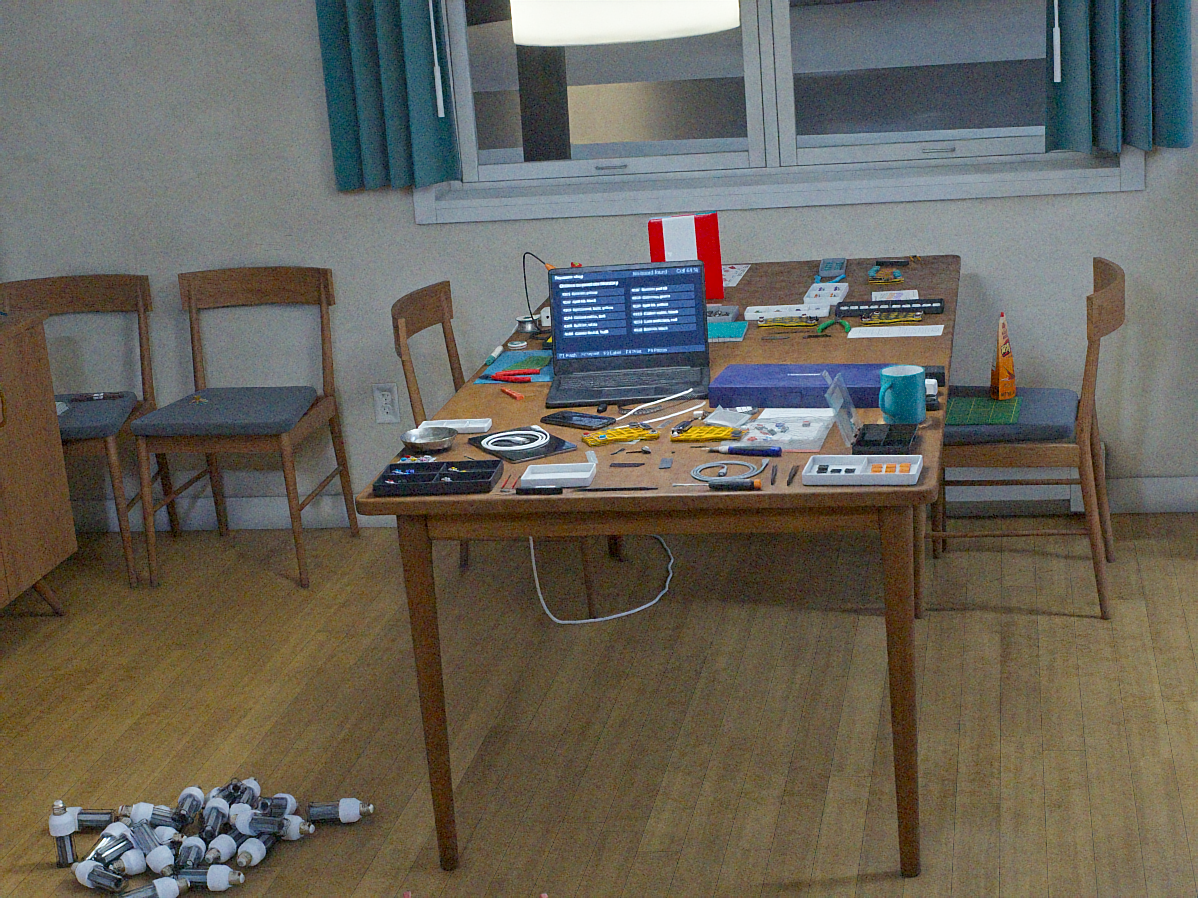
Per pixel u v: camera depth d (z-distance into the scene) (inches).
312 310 232.67
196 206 231.70
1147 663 182.86
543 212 224.55
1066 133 210.93
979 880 147.75
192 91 228.10
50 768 179.45
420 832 161.97
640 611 205.10
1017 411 196.25
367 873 156.05
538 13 142.81
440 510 143.52
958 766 165.85
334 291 231.59
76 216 234.55
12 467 202.34
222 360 236.25
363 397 234.47
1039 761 165.59
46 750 183.30
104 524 244.25
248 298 232.11
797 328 184.69
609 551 221.61
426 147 220.54
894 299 192.90
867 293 196.39
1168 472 220.70
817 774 166.43
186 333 236.12
